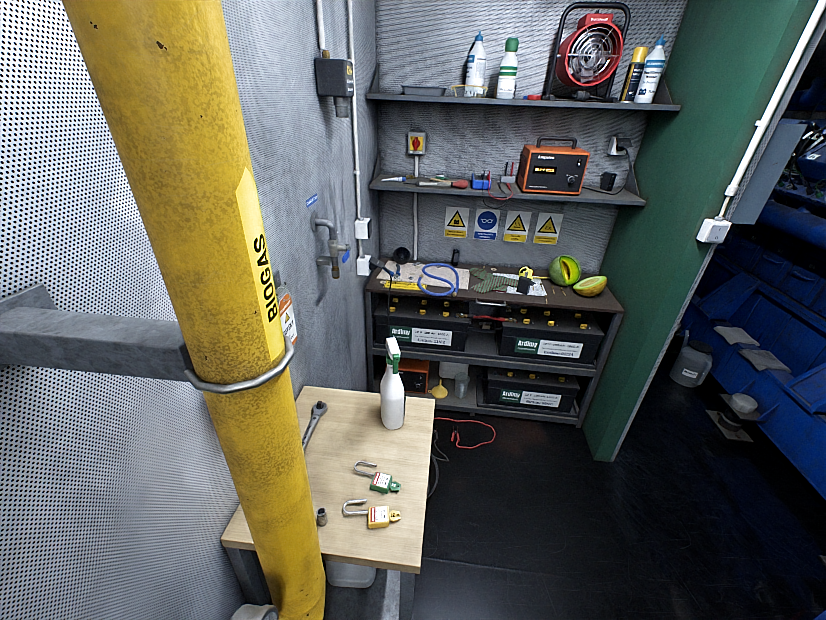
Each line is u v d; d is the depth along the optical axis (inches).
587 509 69.04
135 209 19.39
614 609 55.97
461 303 81.33
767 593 58.86
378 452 37.59
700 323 104.19
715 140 50.24
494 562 60.69
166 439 23.09
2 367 14.09
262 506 15.50
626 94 60.19
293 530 17.10
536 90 67.98
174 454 23.93
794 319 85.92
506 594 56.96
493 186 72.12
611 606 56.28
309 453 37.21
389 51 67.53
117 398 19.33
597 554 62.42
